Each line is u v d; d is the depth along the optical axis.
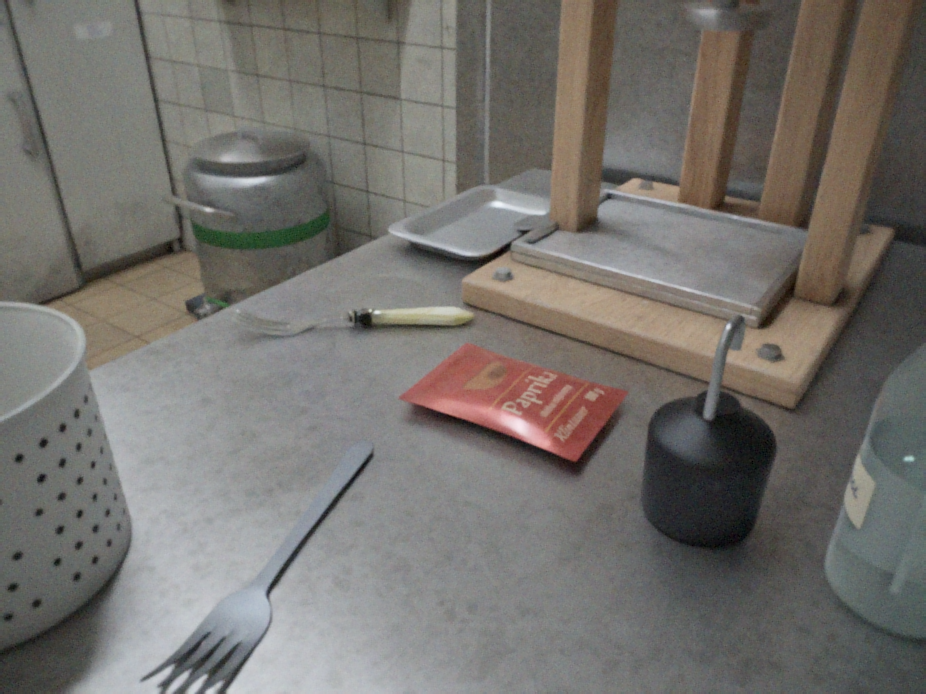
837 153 0.588
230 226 2.069
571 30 0.673
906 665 0.366
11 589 0.358
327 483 0.473
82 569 0.387
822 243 0.622
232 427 0.533
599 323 0.620
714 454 0.407
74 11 2.483
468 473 0.490
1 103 2.379
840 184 0.596
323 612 0.393
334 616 0.391
